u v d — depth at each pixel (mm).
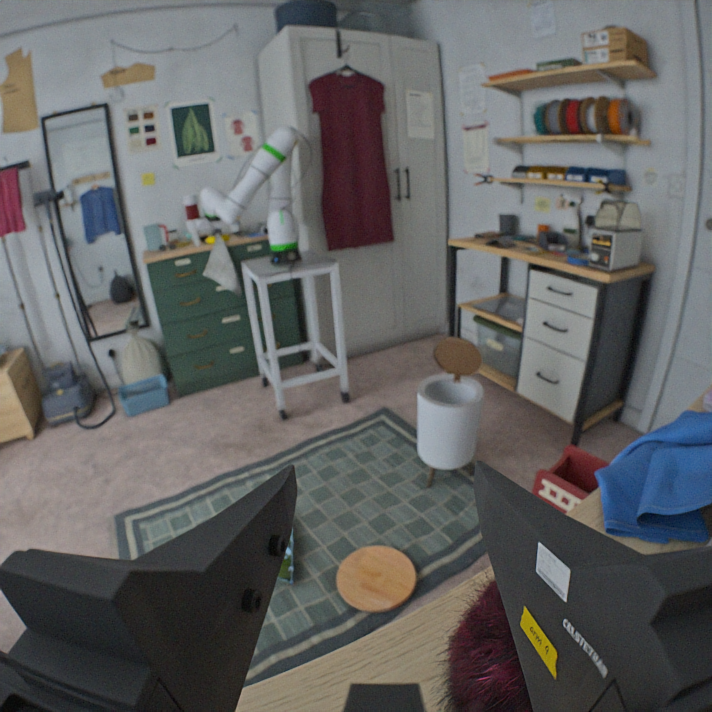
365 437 1874
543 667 67
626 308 1446
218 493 1592
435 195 2454
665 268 1371
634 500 282
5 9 1166
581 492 1020
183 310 2161
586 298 1376
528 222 1993
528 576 78
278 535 101
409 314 2707
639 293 1465
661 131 1173
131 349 2367
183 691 58
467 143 2186
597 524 273
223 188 2417
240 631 81
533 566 76
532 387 1760
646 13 973
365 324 2591
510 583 87
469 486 1513
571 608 60
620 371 1617
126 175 2120
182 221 2386
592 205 1608
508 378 1999
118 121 1966
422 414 1427
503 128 1911
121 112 1952
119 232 2221
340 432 1927
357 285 2459
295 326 2507
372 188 2167
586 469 1174
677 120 1091
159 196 2261
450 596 241
